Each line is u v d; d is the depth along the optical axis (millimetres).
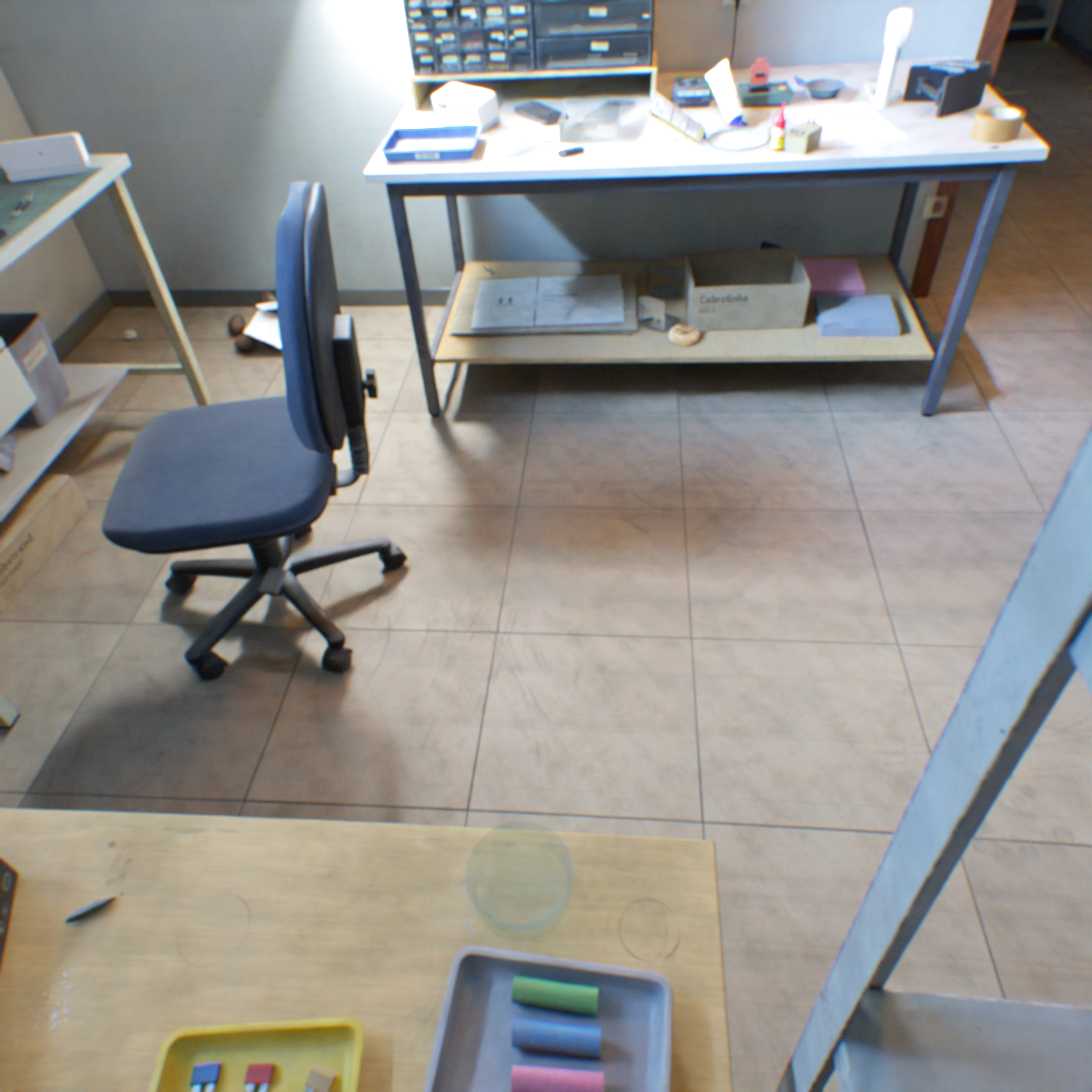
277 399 1887
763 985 1366
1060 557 255
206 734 1784
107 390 2453
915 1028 514
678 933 676
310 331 1371
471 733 1746
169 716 1825
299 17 2534
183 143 2819
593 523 2203
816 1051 563
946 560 2033
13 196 1968
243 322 3031
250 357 2934
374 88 2648
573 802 1618
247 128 2766
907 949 1396
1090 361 2613
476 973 659
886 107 2184
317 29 2551
